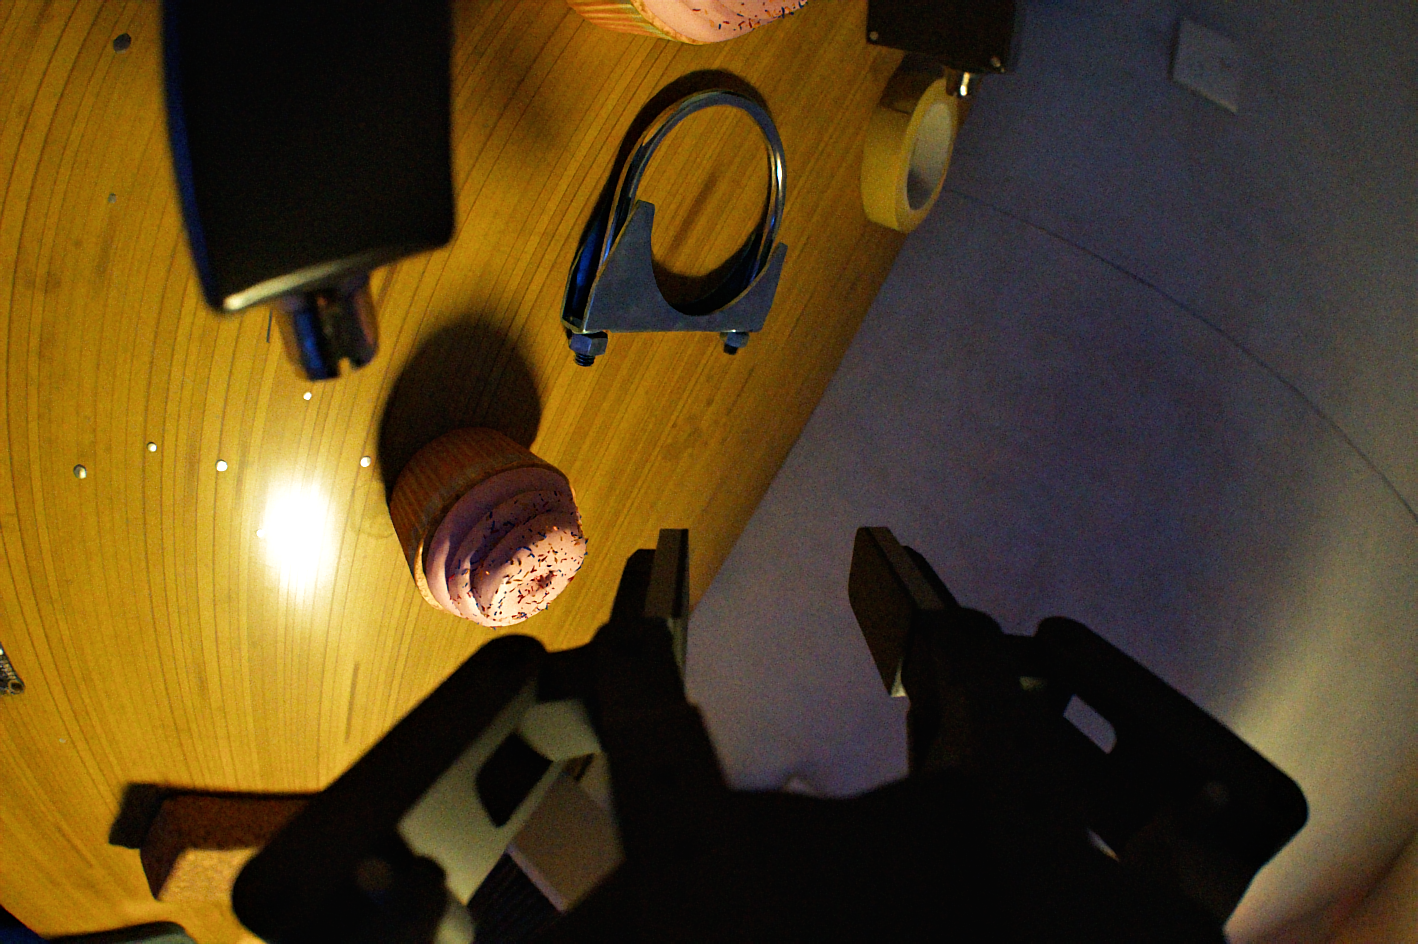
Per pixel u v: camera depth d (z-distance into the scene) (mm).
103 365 55
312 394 105
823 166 223
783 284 257
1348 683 129
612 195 143
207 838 95
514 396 162
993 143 326
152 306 61
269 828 128
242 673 117
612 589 298
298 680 139
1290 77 134
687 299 204
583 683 70
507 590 125
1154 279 260
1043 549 306
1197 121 217
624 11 86
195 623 97
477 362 143
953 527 343
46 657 51
